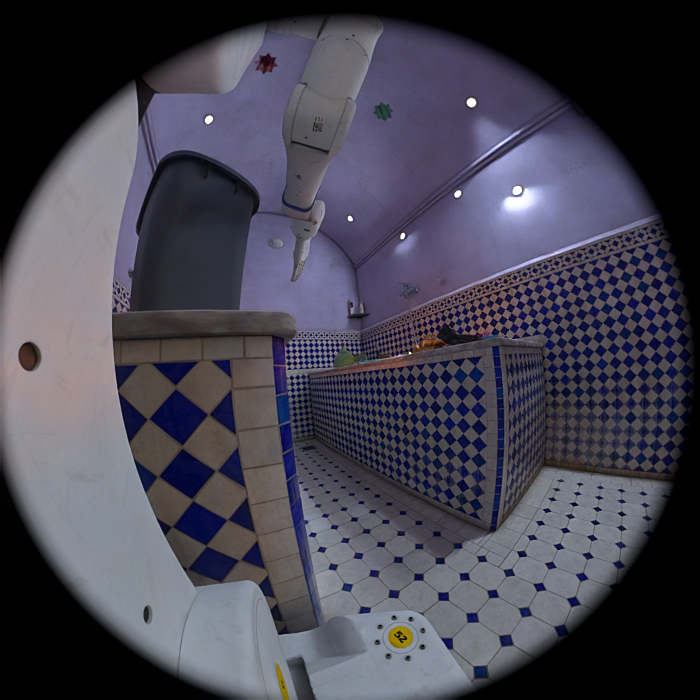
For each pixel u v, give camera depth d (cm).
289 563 22.8
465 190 129.5
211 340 22.1
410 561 56.2
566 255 77.7
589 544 33.3
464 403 76.3
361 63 13.7
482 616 28.7
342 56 12.3
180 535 17.4
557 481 74.1
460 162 120.8
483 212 121.7
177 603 5.3
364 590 46.4
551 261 86.3
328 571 55.7
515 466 67.8
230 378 22.9
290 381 234.3
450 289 161.5
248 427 23.2
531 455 79.8
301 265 69.4
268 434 24.1
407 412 106.0
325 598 44.1
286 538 23.3
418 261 189.3
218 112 86.1
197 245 30.5
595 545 31.5
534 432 82.3
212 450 21.0
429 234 172.1
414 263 194.3
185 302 29.6
